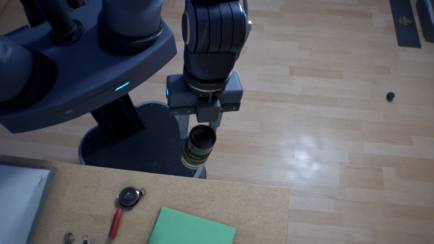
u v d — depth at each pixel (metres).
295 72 1.985
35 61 0.755
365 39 2.093
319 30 2.139
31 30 0.878
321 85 1.934
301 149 1.747
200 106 0.502
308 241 1.523
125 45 0.796
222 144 1.777
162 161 1.473
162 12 2.265
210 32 0.413
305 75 1.972
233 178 1.685
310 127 1.807
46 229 0.758
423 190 1.613
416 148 1.723
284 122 1.827
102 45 0.822
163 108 1.603
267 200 0.776
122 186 0.804
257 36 2.130
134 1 0.746
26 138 1.834
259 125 1.824
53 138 1.828
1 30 2.256
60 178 0.818
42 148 1.801
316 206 1.601
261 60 2.036
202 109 0.502
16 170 0.825
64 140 1.820
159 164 1.466
